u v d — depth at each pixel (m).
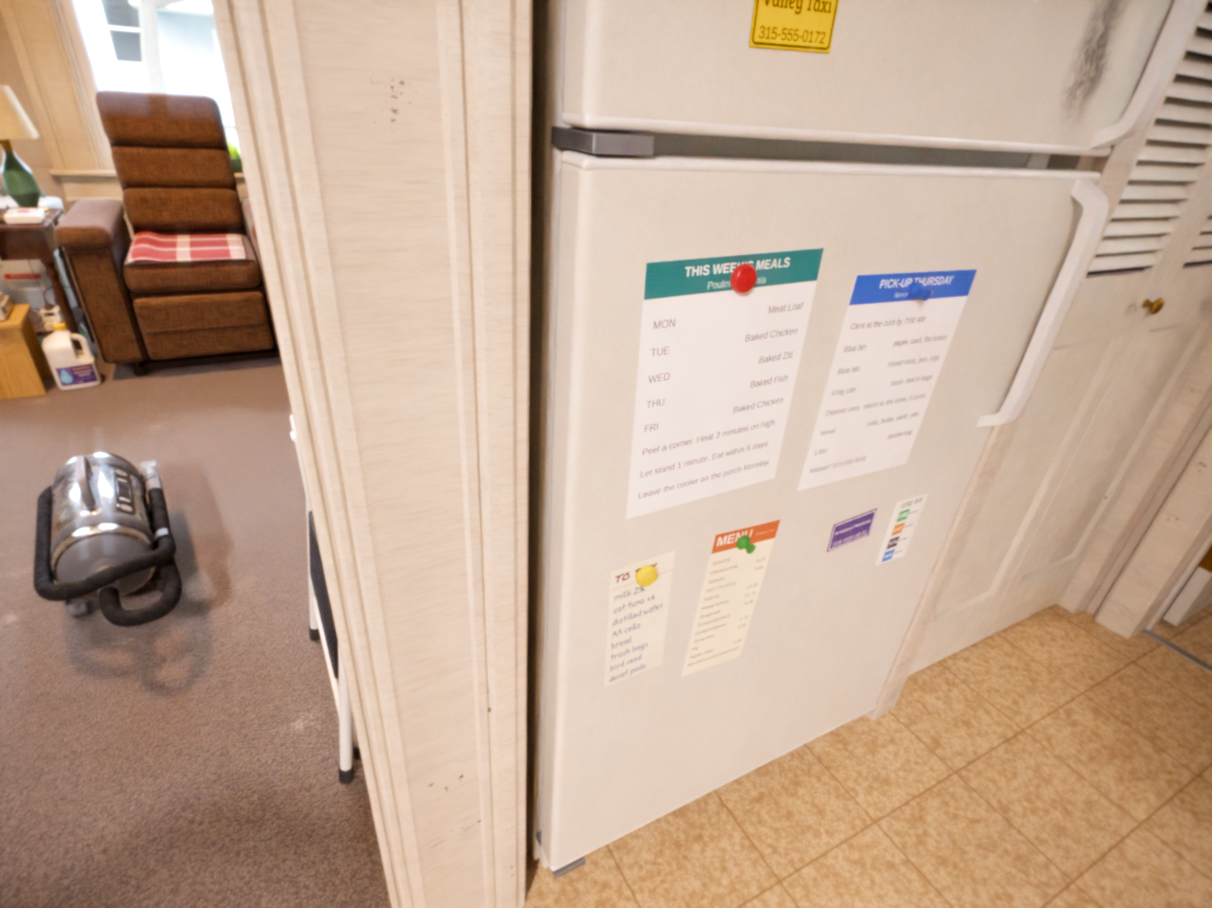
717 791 1.300
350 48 0.426
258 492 2.105
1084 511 1.648
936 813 1.291
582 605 0.751
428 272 0.519
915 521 1.040
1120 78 0.758
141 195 2.958
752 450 0.762
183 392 2.706
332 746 1.328
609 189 0.521
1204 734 1.510
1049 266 0.875
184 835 1.154
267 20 0.403
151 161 2.946
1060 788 1.360
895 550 1.053
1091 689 1.609
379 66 0.438
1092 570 1.790
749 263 0.626
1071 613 1.858
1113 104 0.775
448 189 0.495
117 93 2.810
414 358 0.548
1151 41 0.753
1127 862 1.231
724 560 0.842
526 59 0.470
